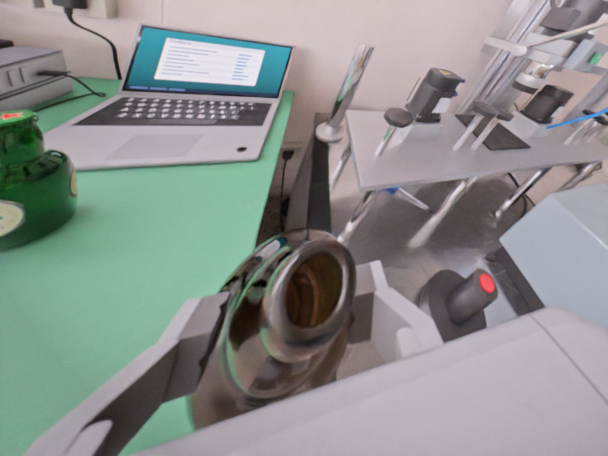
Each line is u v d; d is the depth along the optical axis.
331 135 0.603
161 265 0.240
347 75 0.533
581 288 0.293
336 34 0.661
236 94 0.547
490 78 0.616
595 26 0.312
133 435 0.054
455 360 0.056
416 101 0.408
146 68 0.473
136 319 0.202
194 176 0.345
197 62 0.508
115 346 0.186
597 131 0.602
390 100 0.873
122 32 0.499
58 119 0.380
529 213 0.372
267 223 0.841
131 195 0.297
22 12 0.434
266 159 0.411
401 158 0.351
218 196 0.325
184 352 0.064
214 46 0.518
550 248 0.334
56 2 0.403
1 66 0.334
